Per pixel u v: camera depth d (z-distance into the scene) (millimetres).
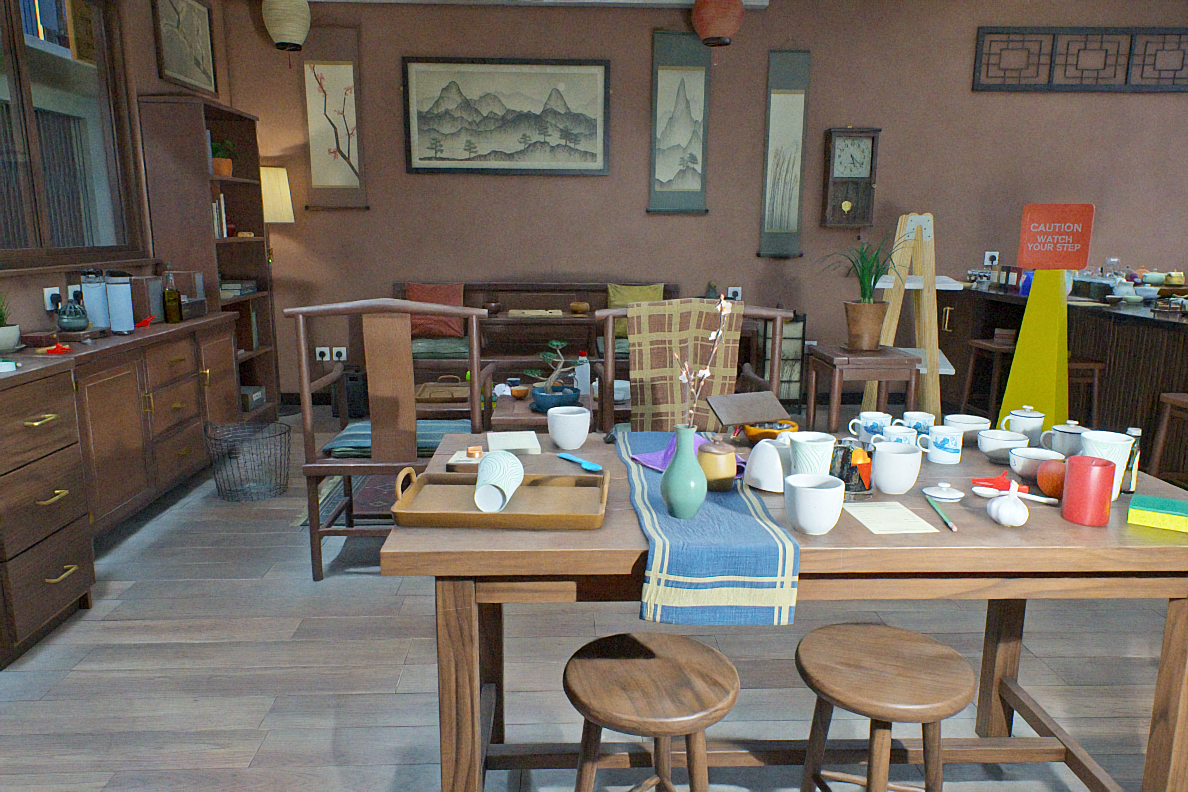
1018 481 1624
